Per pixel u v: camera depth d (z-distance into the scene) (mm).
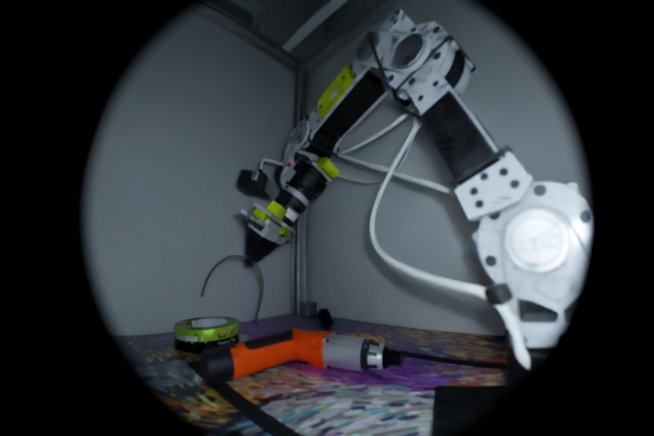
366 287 557
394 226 531
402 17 260
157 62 486
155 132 475
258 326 519
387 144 578
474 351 307
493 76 421
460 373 246
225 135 614
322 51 777
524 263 133
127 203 416
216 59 620
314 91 830
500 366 244
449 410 163
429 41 215
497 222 158
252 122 690
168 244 466
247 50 714
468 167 175
